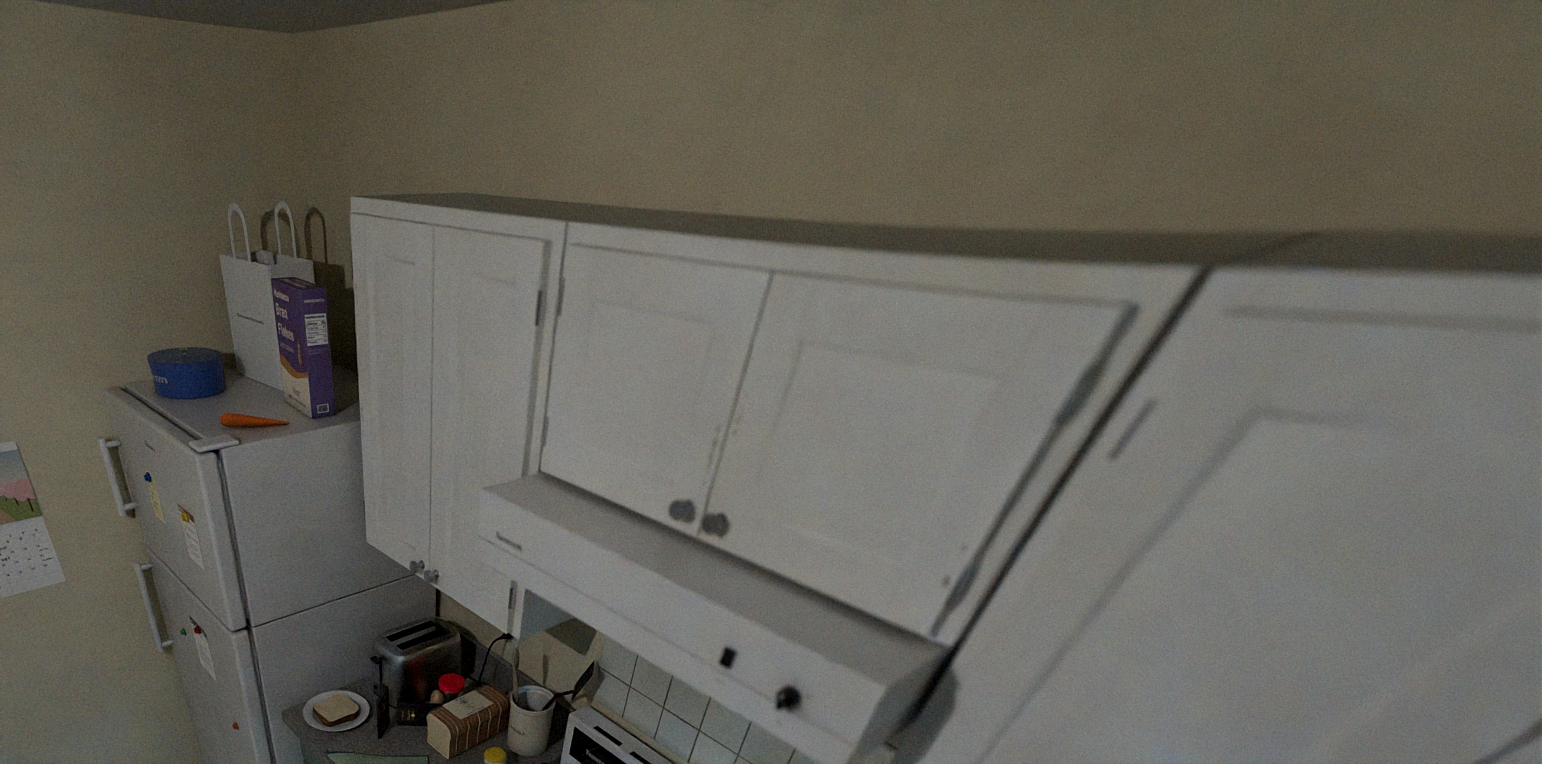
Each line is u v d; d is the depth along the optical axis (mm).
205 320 2091
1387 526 598
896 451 833
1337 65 729
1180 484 668
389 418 1634
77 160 1747
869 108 991
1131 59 815
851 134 1015
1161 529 692
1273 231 783
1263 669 675
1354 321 575
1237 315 613
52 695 2447
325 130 1903
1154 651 725
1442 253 623
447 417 1465
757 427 952
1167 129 811
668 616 1040
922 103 949
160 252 1938
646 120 1227
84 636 2399
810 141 1054
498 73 1423
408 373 1519
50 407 1982
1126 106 827
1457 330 547
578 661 1912
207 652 2202
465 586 1651
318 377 1751
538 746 1971
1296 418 613
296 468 1764
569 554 1156
